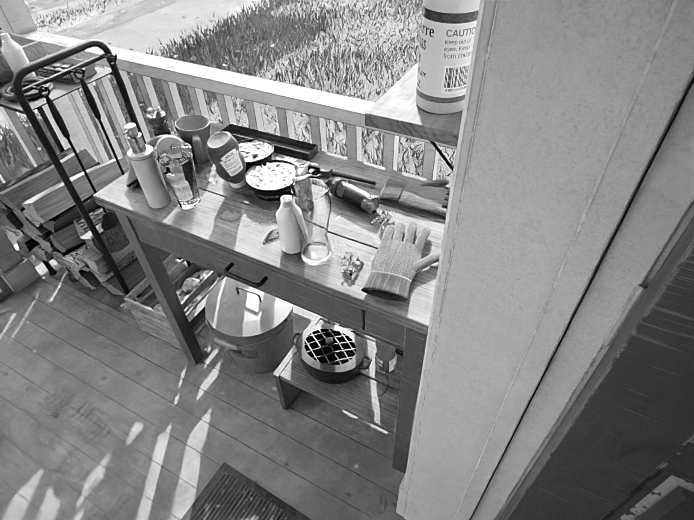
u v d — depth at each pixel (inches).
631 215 17.20
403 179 46.44
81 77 51.43
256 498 53.76
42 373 67.14
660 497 24.73
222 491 54.43
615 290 19.60
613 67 14.47
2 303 77.18
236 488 54.63
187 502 53.90
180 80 56.58
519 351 24.96
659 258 18.00
